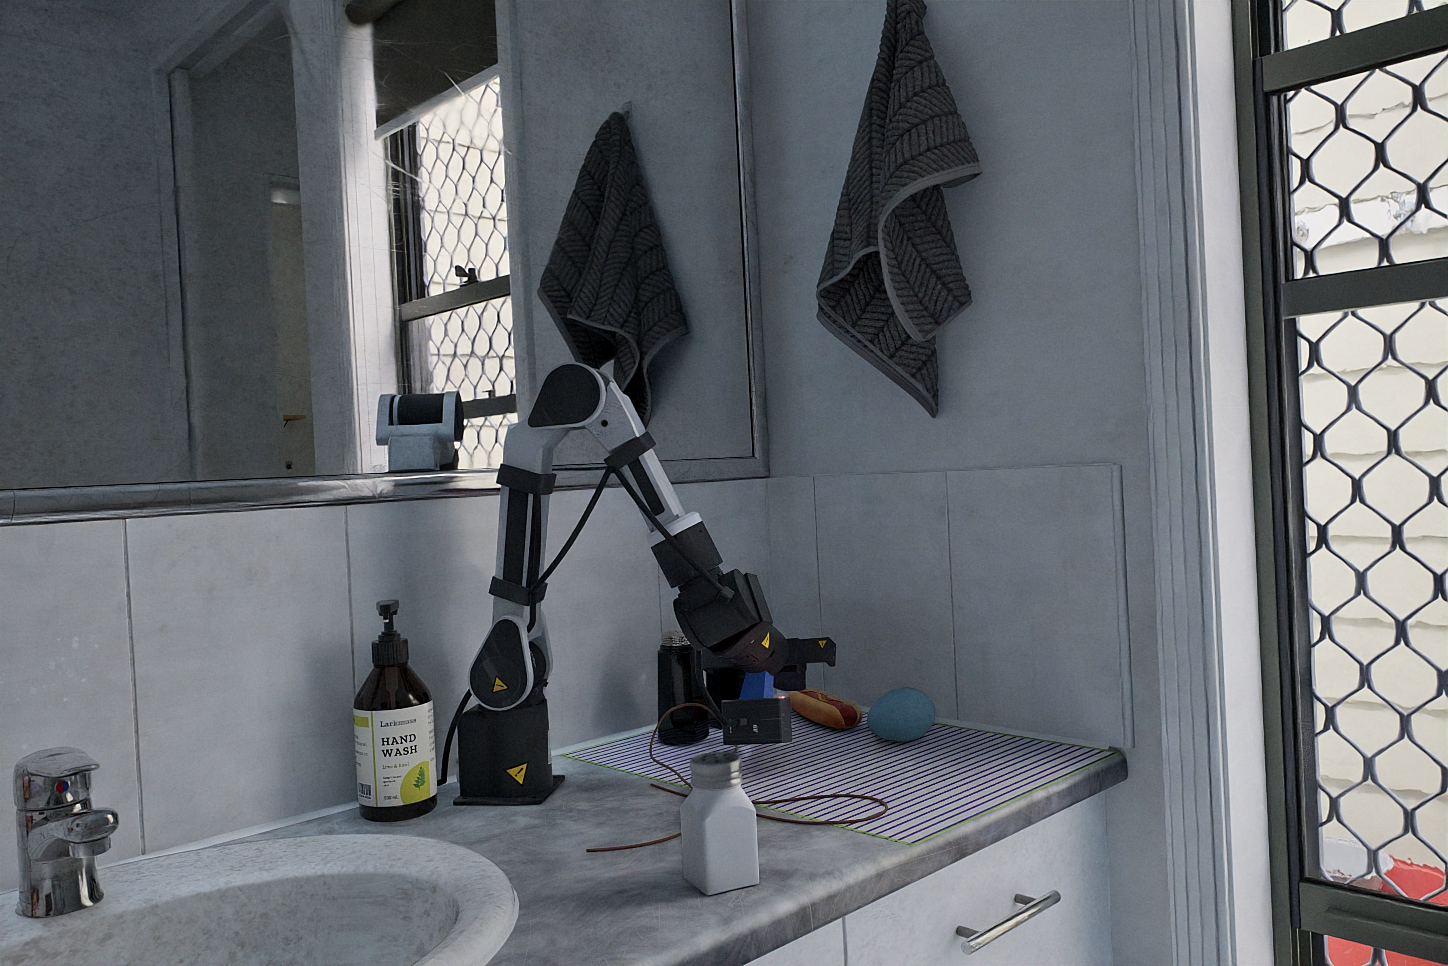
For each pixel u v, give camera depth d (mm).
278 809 1064
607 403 1091
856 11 1395
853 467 1432
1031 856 1094
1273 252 1151
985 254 1278
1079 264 1195
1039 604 1239
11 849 913
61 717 940
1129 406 1163
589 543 1324
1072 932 1144
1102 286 1178
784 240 1500
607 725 1336
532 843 976
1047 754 1173
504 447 1107
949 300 1270
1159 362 1121
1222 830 1106
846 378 1434
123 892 861
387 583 1146
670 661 1286
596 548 1331
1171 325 1113
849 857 901
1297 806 1160
